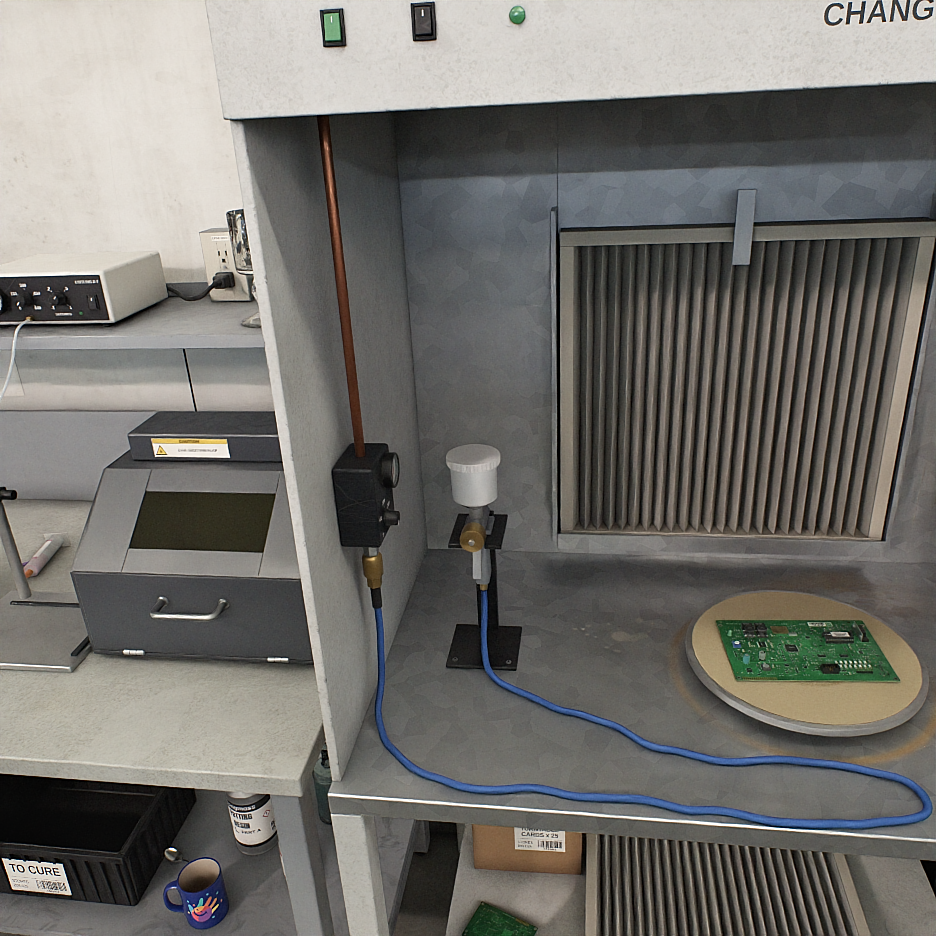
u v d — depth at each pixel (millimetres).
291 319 780
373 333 1074
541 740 1006
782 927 1483
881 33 569
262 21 622
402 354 1240
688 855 1620
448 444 1365
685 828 886
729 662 1070
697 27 583
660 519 1325
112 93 1382
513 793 931
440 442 1365
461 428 1349
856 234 1099
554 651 1166
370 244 1053
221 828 1783
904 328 1140
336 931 1546
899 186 1110
